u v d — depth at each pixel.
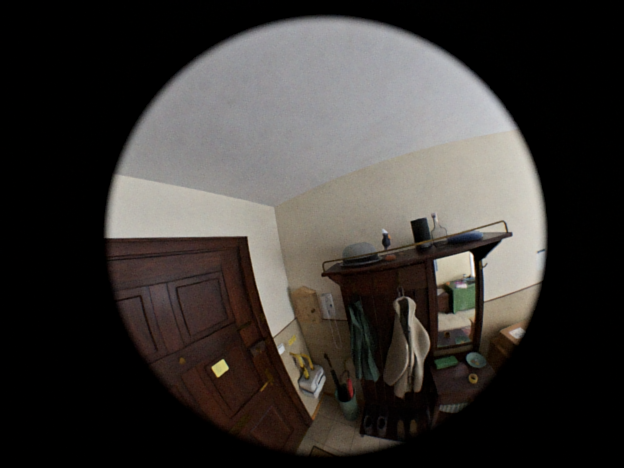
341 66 0.203
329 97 0.302
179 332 0.316
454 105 0.287
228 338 0.508
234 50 0.108
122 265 0.191
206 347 0.389
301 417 0.595
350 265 0.631
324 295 0.914
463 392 0.252
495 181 0.426
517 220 0.365
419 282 0.633
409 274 0.661
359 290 0.793
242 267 0.735
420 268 0.633
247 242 0.810
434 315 0.578
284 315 0.953
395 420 0.474
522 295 0.322
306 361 0.965
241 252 0.753
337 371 0.911
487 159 0.435
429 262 0.611
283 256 1.134
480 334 0.418
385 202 0.761
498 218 0.434
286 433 0.421
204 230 0.565
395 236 0.739
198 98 0.172
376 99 0.317
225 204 0.718
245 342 0.583
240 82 0.186
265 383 0.518
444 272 0.573
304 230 1.027
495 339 0.363
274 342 0.745
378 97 0.309
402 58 0.165
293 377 0.759
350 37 0.127
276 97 0.266
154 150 0.219
